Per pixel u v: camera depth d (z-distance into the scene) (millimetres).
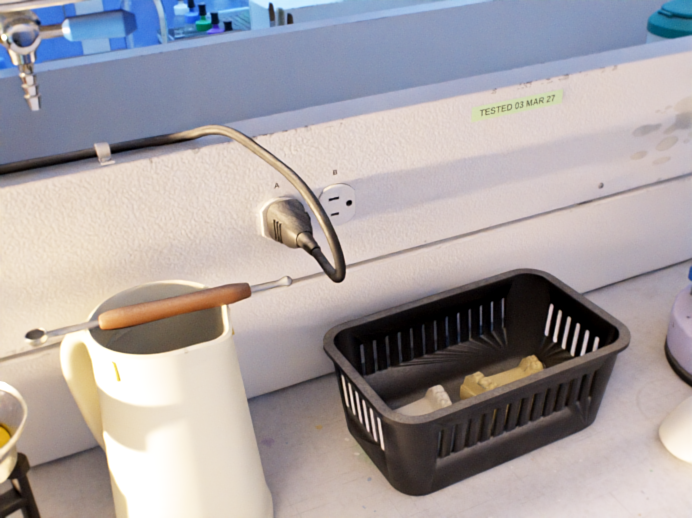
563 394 596
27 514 506
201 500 502
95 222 541
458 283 723
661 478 596
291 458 628
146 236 562
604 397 676
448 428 552
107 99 953
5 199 509
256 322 649
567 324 664
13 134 925
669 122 728
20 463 489
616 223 776
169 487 493
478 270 727
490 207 683
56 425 613
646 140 726
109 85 946
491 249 722
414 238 663
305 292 656
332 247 498
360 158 607
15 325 550
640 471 602
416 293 707
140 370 455
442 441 559
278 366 679
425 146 627
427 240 670
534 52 1183
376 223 640
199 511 505
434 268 703
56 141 949
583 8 1184
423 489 579
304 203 604
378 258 679
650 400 670
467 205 672
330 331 621
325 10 1262
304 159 587
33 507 505
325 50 1042
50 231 531
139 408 468
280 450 636
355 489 598
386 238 651
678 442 606
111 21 416
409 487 578
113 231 550
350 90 1083
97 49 3149
